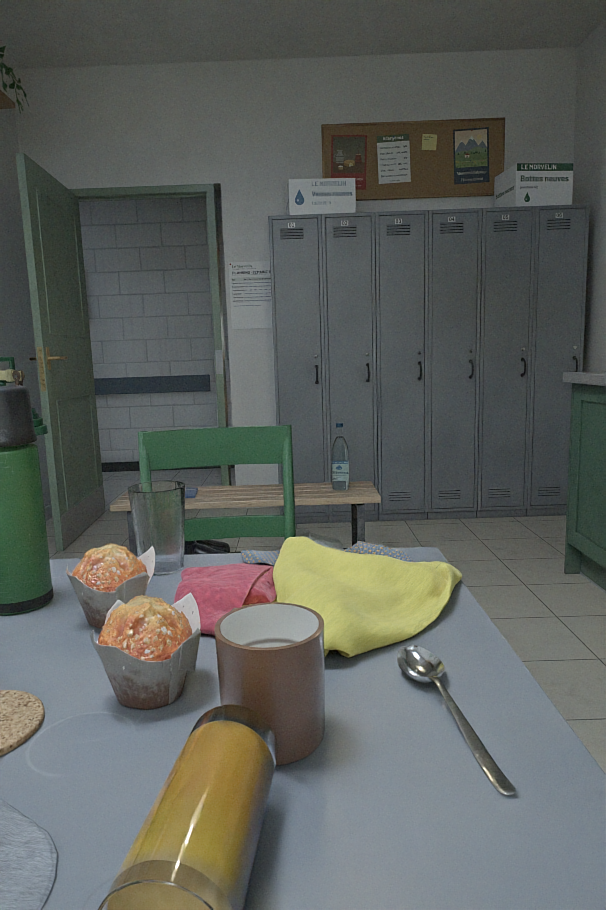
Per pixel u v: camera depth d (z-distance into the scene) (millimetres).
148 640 499
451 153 3804
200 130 3800
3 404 684
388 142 3794
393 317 3543
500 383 3603
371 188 3840
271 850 365
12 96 3756
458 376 3597
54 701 533
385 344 3568
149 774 435
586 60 3615
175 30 3366
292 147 3815
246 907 328
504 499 3719
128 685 503
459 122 3774
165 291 5466
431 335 3559
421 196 3841
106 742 473
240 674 427
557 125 3788
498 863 350
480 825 378
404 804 398
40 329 3161
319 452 3675
